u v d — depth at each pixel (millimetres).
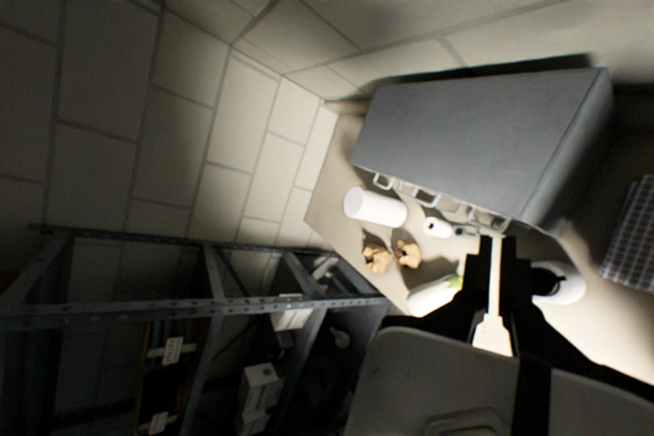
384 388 99
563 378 81
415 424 87
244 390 1048
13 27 629
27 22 637
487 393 85
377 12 413
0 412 538
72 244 841
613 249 379
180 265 1075
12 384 657
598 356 422
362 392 101
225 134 972
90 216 851
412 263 702
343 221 1036
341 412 1772
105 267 930
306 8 479
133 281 999
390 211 734
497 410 81
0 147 690
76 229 821
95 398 1100
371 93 811
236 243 1154
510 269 124
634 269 363
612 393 75
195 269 1080
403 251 751
